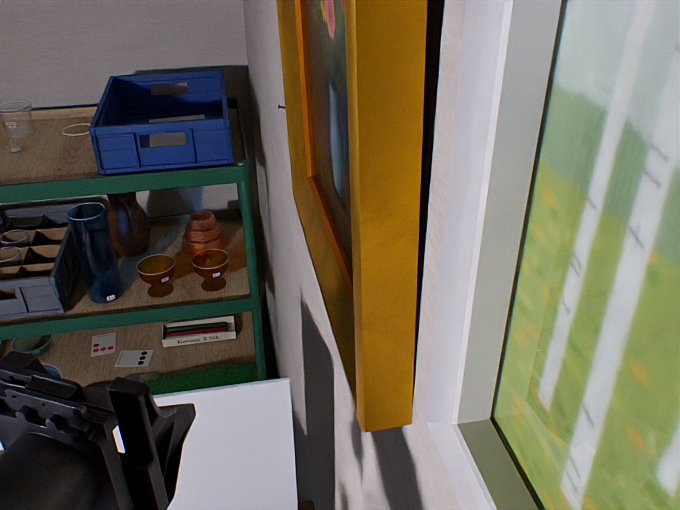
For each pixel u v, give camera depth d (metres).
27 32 1.672
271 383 0.606
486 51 0.141
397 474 0.406
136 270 1.736
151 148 1.383
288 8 0.488
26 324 1.497
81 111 1.736
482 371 0.185
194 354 1.982
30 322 1.501
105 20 1.692
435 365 0.207
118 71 1.767
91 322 1.528
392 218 0.280
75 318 1.514
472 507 0.186
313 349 0.843
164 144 1.527
